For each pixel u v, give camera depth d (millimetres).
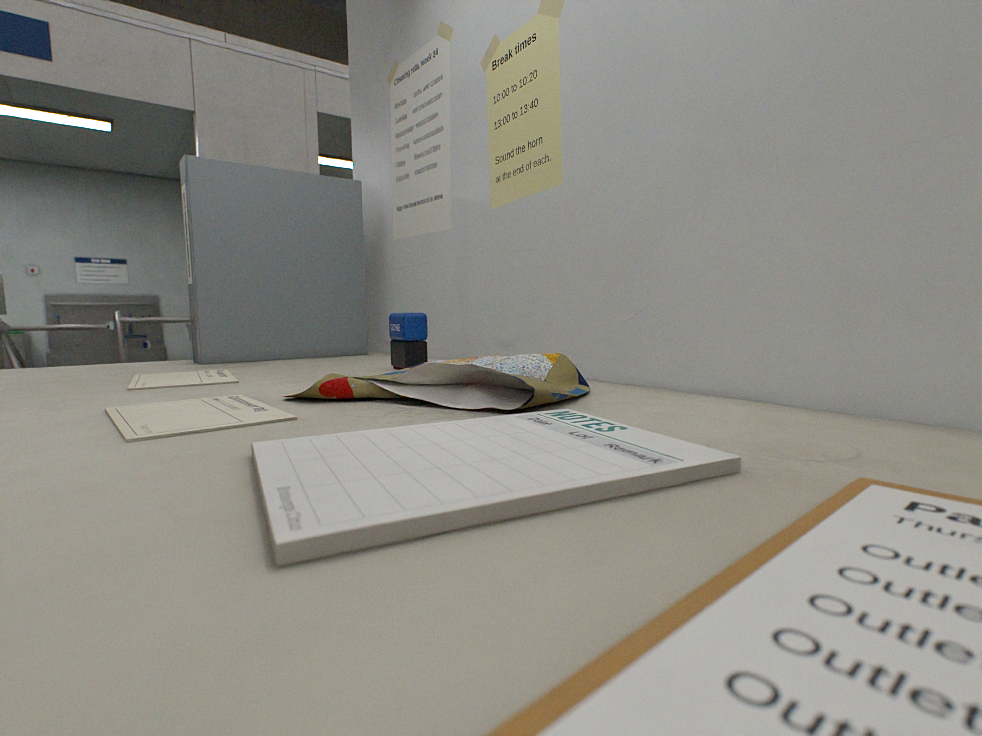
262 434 355
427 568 168
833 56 404
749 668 112
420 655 126
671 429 358
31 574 168
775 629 125
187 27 3331
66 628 139
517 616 141
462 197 822
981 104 340
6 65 2882
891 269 383
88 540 192
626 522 203
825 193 414
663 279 538
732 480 251
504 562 171
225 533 196
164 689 116
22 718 108
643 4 536
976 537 175
